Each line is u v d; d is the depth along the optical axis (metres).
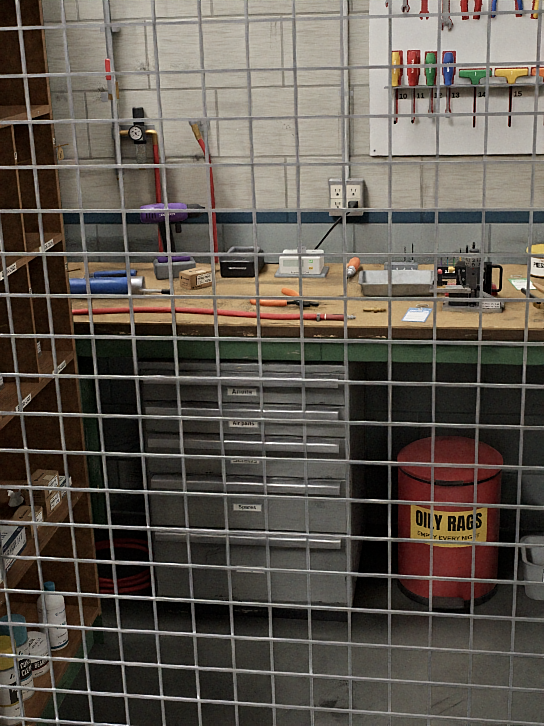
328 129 3.230
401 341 1.228
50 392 2.768
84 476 2.832
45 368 2.600
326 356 2.780
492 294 2.897
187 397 2.884
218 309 2.830
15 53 2.497
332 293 2.995
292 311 2.842
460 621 3.063
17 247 2.404
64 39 1.180
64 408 2.776
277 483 2.895
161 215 3.149
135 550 3.519
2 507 2.715
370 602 3.174
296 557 2.990
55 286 2.670
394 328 2.691
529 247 1.174
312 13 3.129
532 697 2.728
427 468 3.030
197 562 3.045
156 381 2.846
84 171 3.391
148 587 3.298
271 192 3.319
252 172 1.195
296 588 3.022
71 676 2.844
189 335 2.820
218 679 2.845
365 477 3.441
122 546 3.535
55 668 2.693
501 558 3.389
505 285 3.011
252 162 1.192
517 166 3.178
